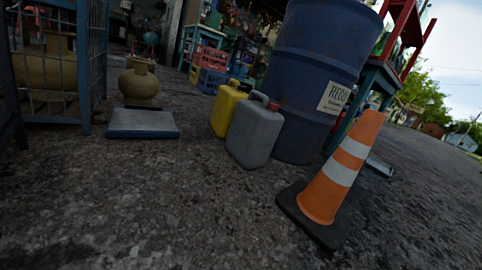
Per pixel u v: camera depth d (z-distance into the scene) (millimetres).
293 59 804
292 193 675
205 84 1836
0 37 326
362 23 671
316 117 843
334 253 484
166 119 872
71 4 432
